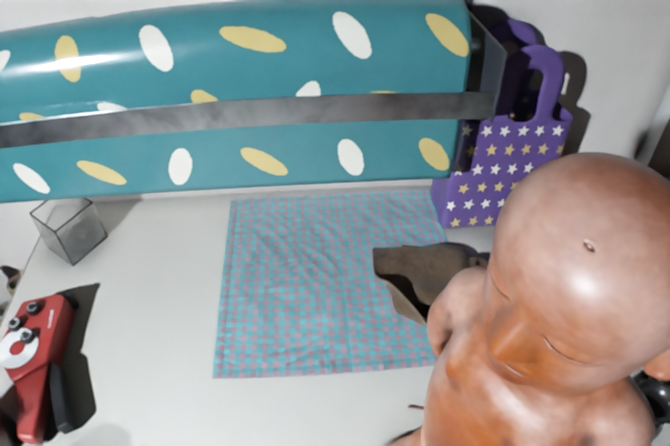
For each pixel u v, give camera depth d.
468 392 0.289
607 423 0.237
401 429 0.500
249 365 0.563
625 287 0.164
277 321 0.610
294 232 0.729
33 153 0.520
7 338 0.536
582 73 0.672
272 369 0.559
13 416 0.498
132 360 0.566
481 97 0.494
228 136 0.527
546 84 0.558
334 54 0.472
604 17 0.607
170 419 0.509
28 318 0.562
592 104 0.712
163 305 0.630
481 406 0.280
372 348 0.578
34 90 0.466
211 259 0.692
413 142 0.548
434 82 0.496
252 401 0.528
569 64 0.661
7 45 0.452
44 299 0.586
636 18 0.607
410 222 0.741
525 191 0.208
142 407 0.519
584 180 0.190
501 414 0.267
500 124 0.599
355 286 0.651
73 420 0.501
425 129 0.536
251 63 0.472
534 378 0.218
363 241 0.713
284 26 0.461
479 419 0.285
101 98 0.481
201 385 0.543
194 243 0.716
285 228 0.736
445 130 0.539
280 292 0.645
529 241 0.193
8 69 0.453
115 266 0.682
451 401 0.309
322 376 0.552
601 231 0.173
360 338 0.589
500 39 0.603
